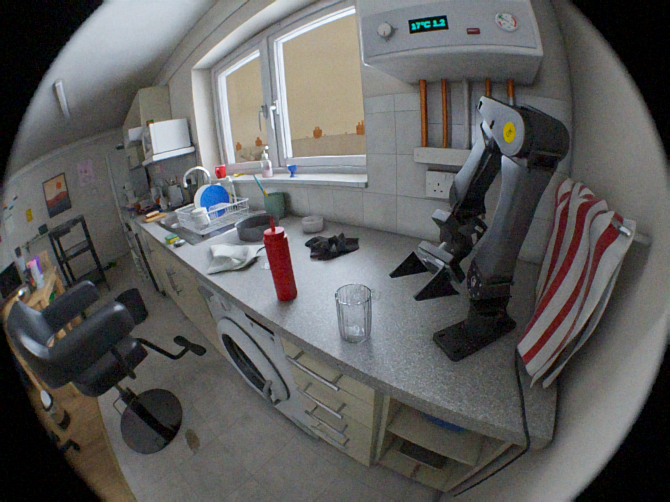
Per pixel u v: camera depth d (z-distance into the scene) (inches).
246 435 39.29
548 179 9.21
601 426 4.15
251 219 43.10
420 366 14.95
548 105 16.89
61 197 87.26
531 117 7.86
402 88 26.71
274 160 56.27
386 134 30.71
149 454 30.27
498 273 13.43
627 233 5.34
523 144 8.30
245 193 57.04
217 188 49.36
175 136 60.92
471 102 22.38
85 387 21.45
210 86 60.40
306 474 32.27
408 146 29.62
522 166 9.83
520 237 11.80
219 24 39.03
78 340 19.77
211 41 43.45
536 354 11.83
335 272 27.32
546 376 11.61
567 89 14.56
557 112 16.54
